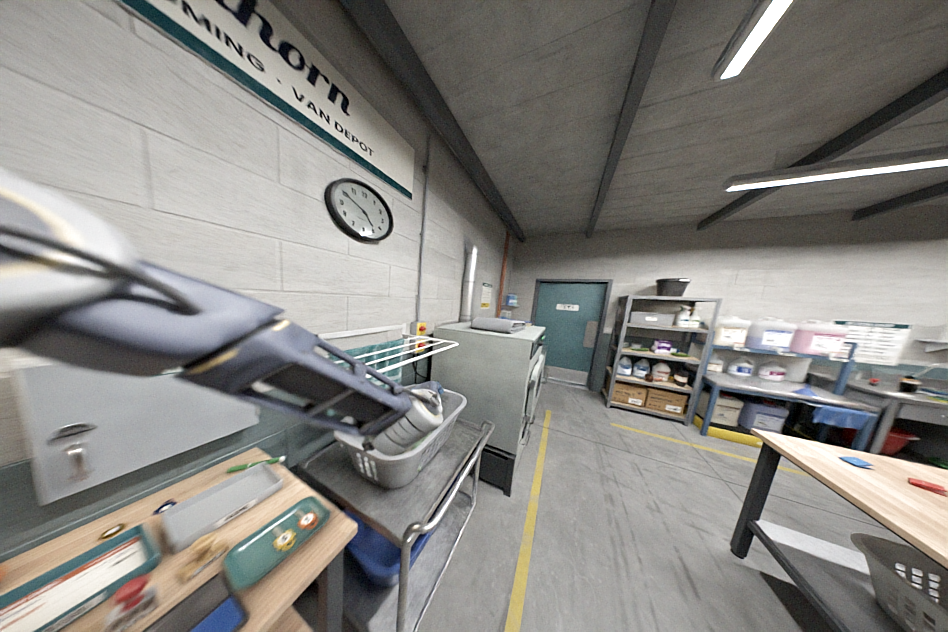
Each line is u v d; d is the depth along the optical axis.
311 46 0.645
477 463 1.033
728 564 0.962
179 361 0.115
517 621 0.753
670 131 1.142
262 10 0.544
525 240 3.087
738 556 0.991
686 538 1.062
